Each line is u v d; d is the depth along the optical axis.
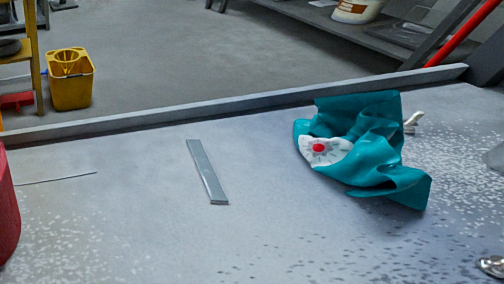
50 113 1.834
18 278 0.306
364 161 0.308
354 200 0.323
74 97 1.758
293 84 1.733
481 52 0.423
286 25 2.312
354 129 0.353
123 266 0.302
